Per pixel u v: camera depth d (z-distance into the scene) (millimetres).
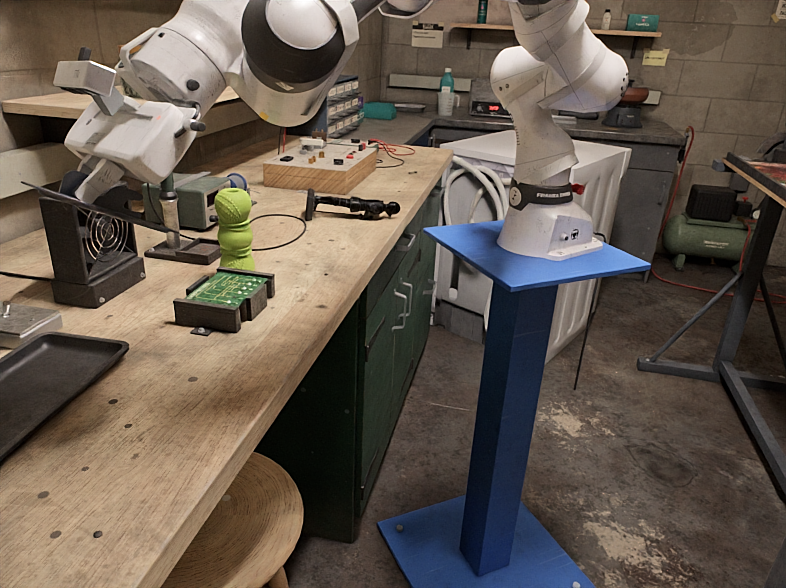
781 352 2435
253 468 1036
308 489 1617
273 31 544
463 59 3815
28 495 583
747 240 3456
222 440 671
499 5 3645
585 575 1586
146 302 981
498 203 2378
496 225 1363
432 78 3866
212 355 838
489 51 3761
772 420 2295
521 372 1320
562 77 1025
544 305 1266
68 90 594
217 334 894
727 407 2363
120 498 585
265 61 559
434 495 1849
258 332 905
